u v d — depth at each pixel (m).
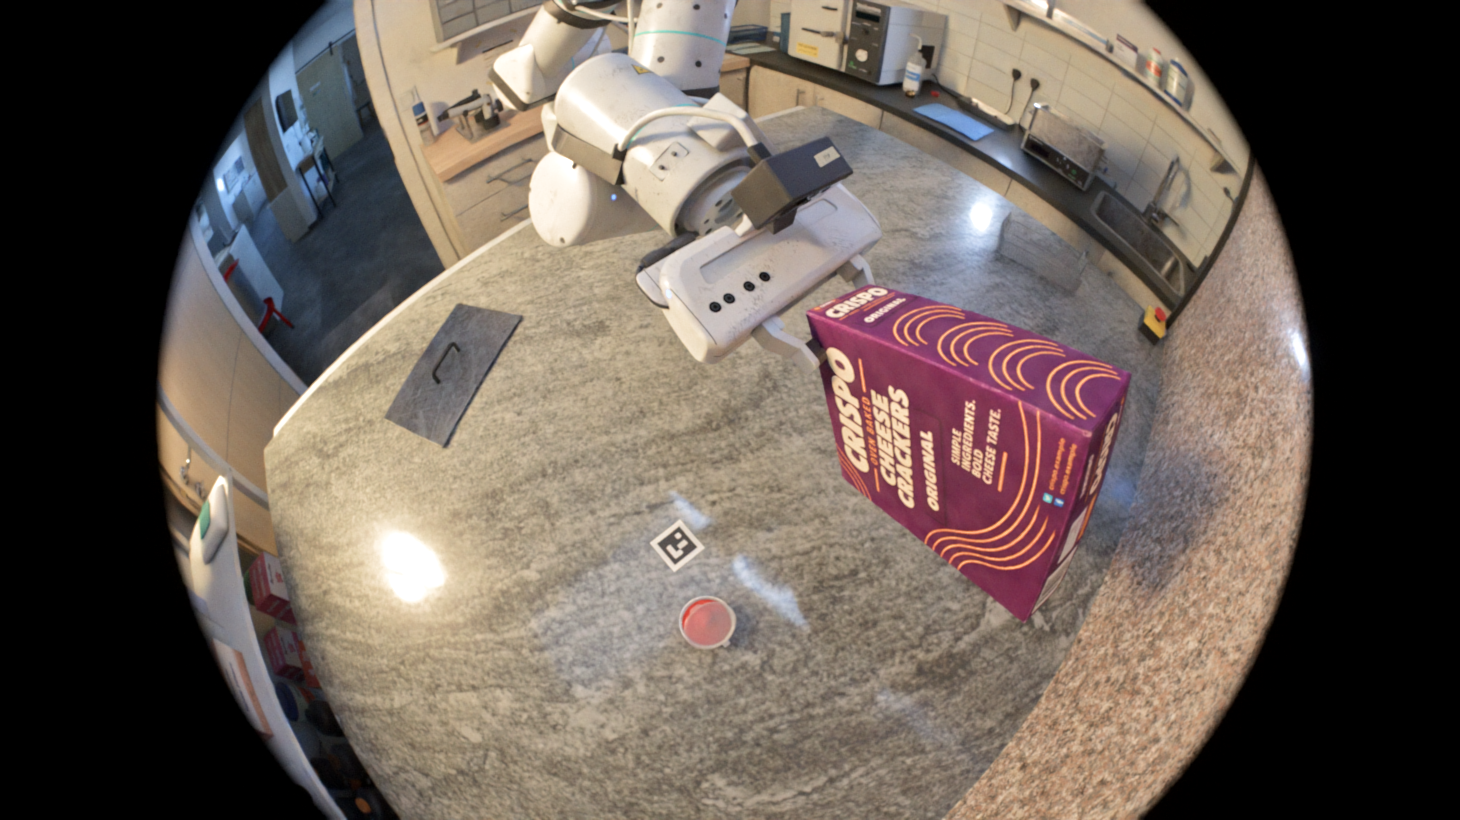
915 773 0.383
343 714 0.354
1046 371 0.180
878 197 0.947
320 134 3.412
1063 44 0.850
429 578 0.503
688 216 0.329
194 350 0.484
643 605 0.507
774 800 0.376
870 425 0.303
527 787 0.364
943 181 1.018
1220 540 0.244
